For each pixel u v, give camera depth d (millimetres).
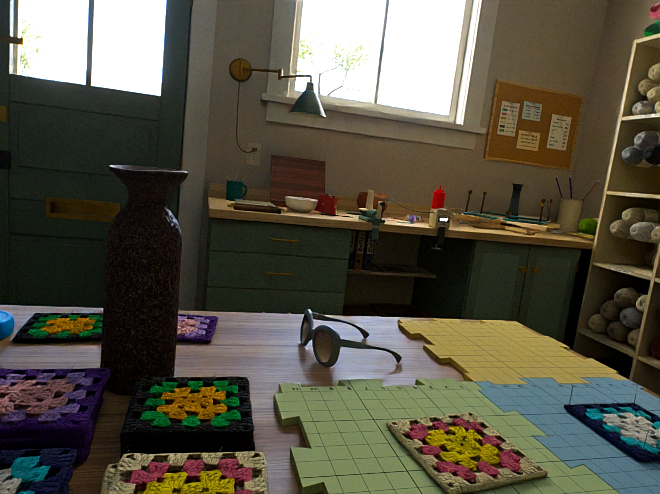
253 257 1928
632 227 2148
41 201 2206
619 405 699
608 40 2786
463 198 2791
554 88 2819
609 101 2749
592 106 2868
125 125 2245
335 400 617
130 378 585
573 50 2807
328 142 2525
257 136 2424
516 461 513
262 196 2447
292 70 2477
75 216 2251
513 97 2748
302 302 2016
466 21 2675
